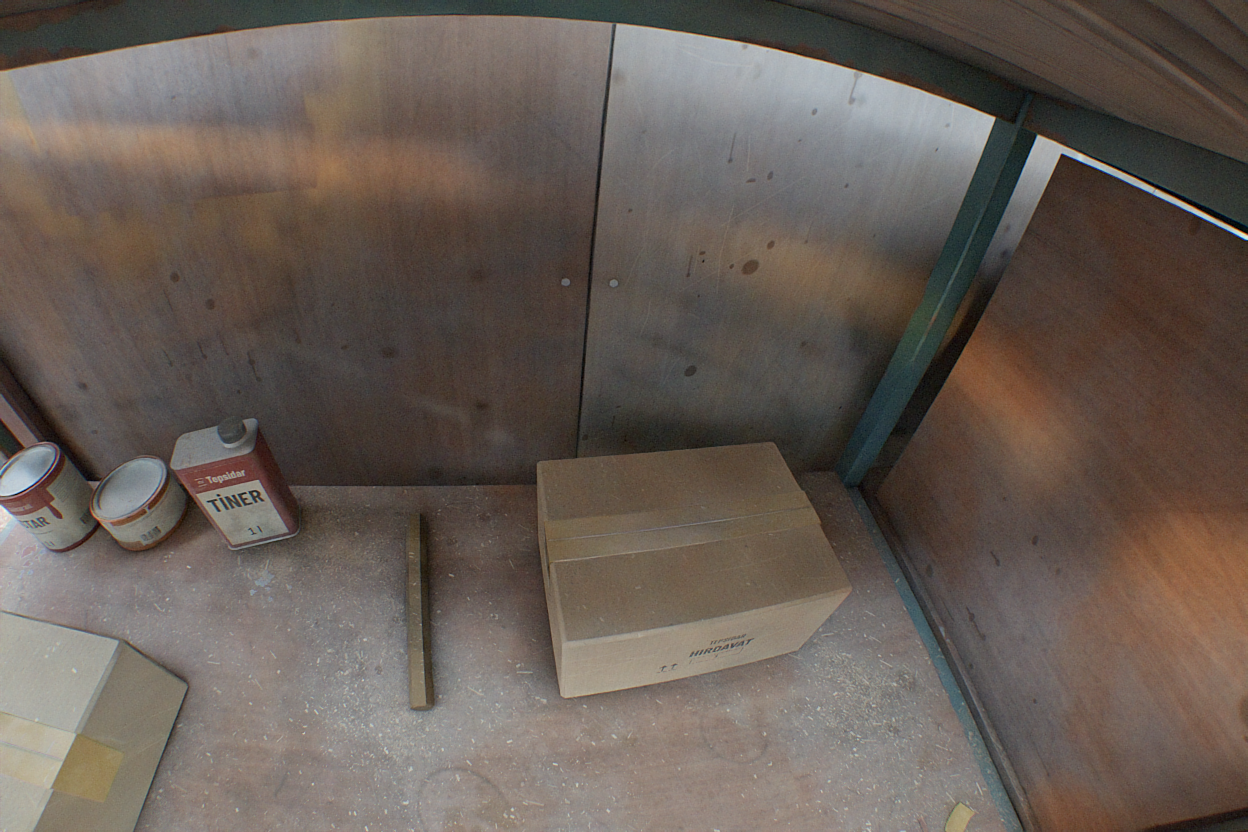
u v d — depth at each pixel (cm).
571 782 43.7
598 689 50.1
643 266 60.3
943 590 61.1
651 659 46.4
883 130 51.0
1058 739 39.6
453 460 78.0
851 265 63.6
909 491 69.6
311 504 64.8
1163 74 13.5
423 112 44.3
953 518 60.2
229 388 61.9
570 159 50.2
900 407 69.0
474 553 63.2
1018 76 32.3
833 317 69.3
